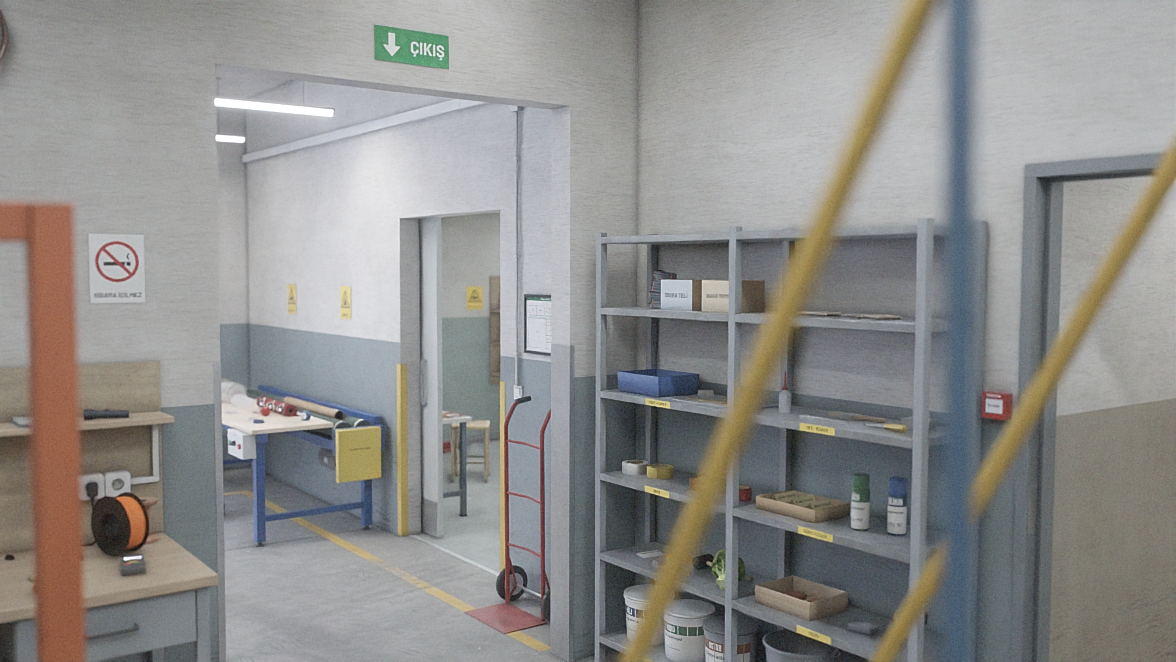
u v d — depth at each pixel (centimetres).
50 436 158.9
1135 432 392.2
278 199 886.0
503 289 599.4
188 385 378.1
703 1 457.6
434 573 630.4
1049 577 351.8
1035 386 144.9
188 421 378.7
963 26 85.8
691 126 466.5
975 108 86.6
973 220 86.7
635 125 496.0
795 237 374.7
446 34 433.4
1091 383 370.8
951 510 87.9
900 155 377.3
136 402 365.8
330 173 794.9
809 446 416.9
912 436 344.1
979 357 351.0
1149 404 397.8
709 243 459.7
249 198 945.2
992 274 349.3
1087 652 378.9
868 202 389.5
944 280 87.8
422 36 426.6
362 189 749.3
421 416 722.7
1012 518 346.4
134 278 364.9
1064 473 362.9
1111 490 383.5
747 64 437.4
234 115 940.0
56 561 160.3
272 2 389.3
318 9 400.0
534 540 582.0
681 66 470.6
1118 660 393.4
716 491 112.1
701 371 466.7
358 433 707.9
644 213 495.1
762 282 419.9
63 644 161.5
